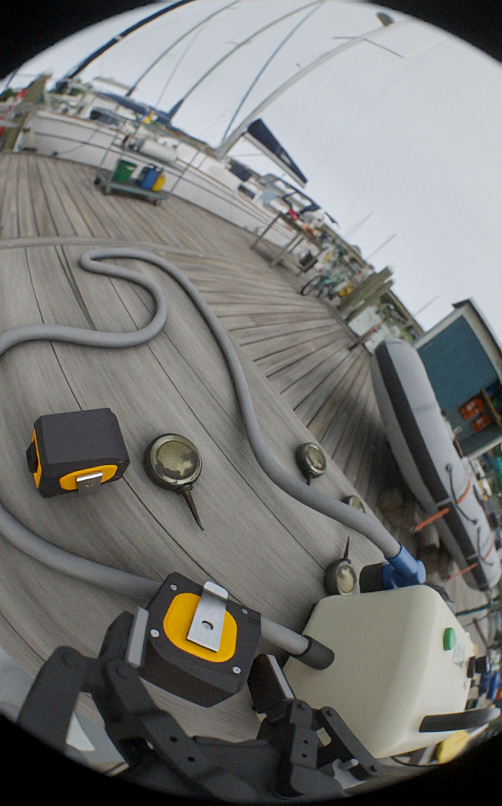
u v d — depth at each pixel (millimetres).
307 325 2927
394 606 133
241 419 319
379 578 183
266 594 192
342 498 363
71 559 105
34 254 210
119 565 135
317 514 306
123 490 174
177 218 2445
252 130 3515
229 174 3768
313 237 3435
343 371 2813
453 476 1175
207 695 51
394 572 181
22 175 905
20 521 101
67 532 124
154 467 189
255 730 70
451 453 1209
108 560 132
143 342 269
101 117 2835
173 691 52
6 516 88
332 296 5480
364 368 3699
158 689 77
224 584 177
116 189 1933
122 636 54
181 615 89
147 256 370
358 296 5265
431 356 3513
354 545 314
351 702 63
